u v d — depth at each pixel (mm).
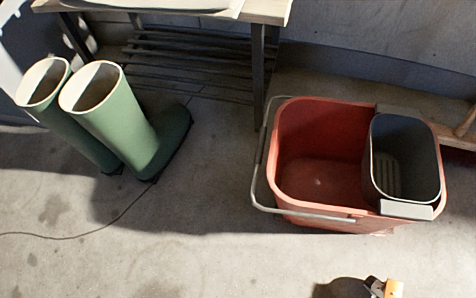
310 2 780
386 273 723
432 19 733
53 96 508
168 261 734
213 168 851
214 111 943
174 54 883
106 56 1064
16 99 505
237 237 763
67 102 522
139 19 919
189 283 711
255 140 895
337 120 691
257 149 607
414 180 623
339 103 641
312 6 790
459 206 803
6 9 614
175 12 509
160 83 996
